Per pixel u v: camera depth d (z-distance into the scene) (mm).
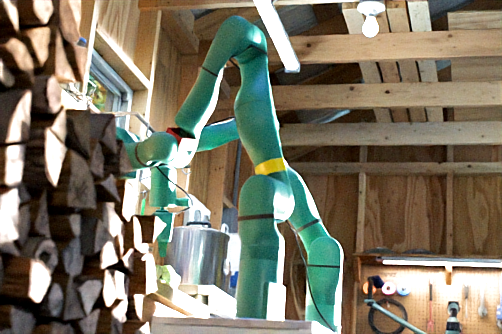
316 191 6414
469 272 5881
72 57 1473
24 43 1374
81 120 1519
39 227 1443
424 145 5870
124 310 1755
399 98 4874
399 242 6152
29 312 1393
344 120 6470
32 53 1382
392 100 4880
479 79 4782
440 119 5394
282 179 1935
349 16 4200
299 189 2467
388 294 5921
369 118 6429
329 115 6502
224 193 5352
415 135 5439
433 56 4234
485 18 4116
